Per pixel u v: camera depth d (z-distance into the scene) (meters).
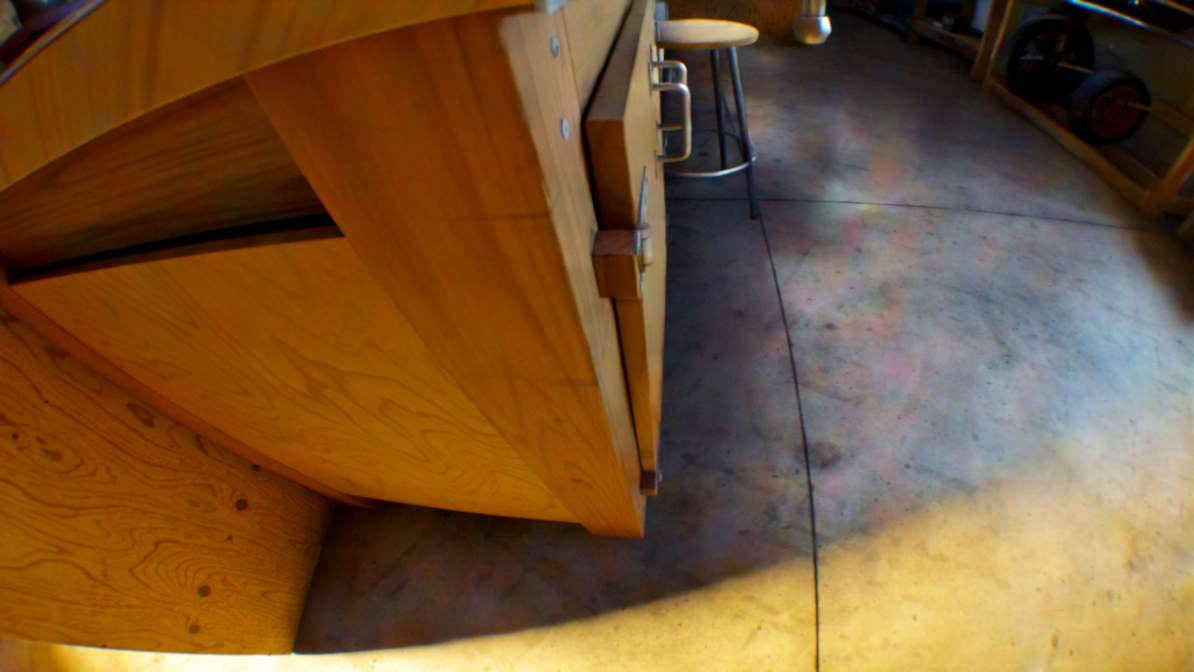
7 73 0.067
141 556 0.413
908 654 0.557
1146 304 0.952
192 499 0.517
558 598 0.710
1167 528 0.557
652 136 0.466
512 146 0.134
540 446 0.366
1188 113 1.115
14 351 0.290
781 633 0.625
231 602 0.539
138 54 0.075
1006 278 1.089
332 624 0.684
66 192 0.177
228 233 0.542
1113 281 1.031
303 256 0.191
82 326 0.289
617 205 0.241
